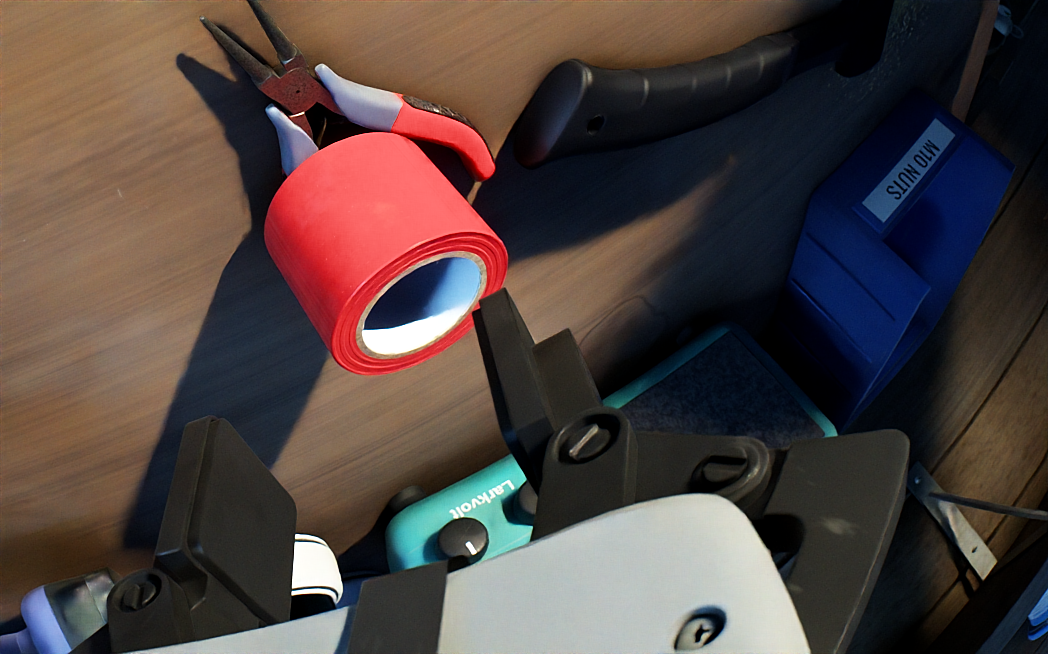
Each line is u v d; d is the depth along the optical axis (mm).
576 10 289
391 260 220
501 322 132
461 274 252
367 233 229
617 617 56
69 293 262
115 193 250
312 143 257
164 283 275
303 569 383
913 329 533
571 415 112
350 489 401
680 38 323
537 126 288
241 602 118
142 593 112
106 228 255
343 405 352
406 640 65
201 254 274
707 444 89
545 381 123
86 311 268
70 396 286
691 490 84
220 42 233
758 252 474
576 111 280
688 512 64
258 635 76
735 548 56
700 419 402
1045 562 171
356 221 234
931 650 262
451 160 299
